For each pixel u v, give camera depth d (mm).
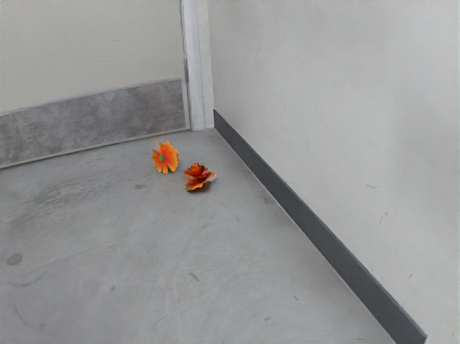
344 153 740
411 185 566
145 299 797
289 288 810
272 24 916
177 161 1251
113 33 1339
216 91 1520
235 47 1206
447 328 517
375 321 706
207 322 738
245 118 1256
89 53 1340
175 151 1245
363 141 670
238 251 930
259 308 765
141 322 739
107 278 855
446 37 429
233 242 961
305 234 969
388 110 585
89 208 1124
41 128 1392
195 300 792
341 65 682
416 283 586
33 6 1185
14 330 698
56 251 943
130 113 1496
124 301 791
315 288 804
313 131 843
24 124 1360
